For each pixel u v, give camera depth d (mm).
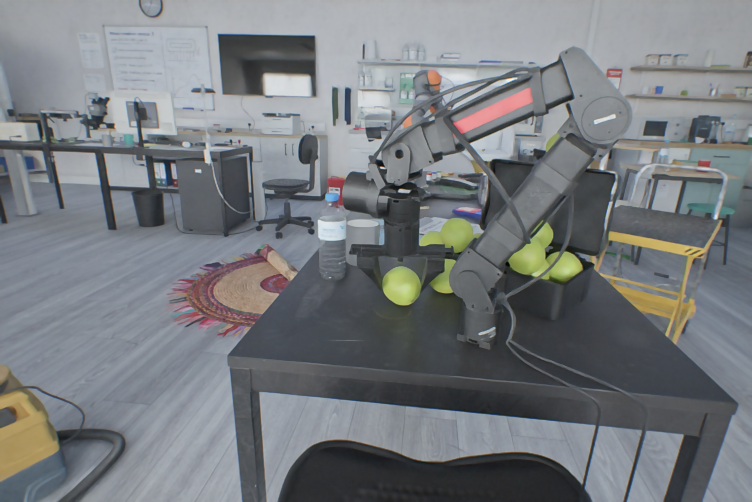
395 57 5016
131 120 3524
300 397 1632
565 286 690
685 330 2243
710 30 4583
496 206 951
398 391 569
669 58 4536
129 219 4128
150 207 3820
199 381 1707
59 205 4449
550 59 4843
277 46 5040
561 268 771
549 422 1544
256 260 3080
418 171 639
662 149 3461
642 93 4702
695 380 560
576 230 841
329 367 566
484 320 606
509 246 564
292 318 688
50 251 3162
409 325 678
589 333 674
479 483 704
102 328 2090
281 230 3913
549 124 5060
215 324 2163
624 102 461
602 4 4619
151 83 5415
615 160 5017
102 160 3560
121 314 2236
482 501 675
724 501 1247
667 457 1403
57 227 3786
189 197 3658
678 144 4409
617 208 2212
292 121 4970
